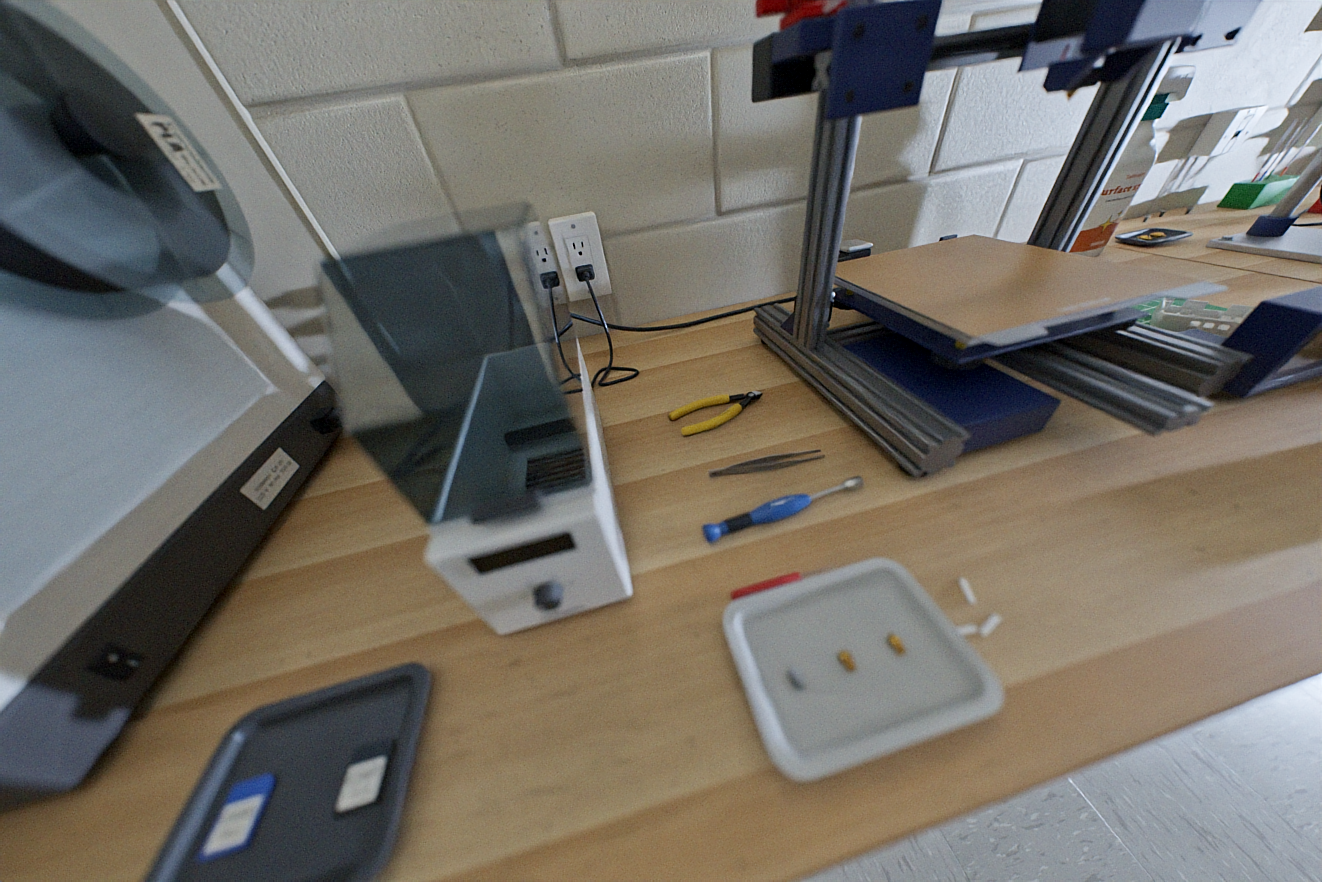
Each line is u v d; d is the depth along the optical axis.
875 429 0.377
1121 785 0.755
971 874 0.694
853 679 0.231
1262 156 0.812
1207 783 0.743
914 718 0.208
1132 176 0.601
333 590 0.333
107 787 0.239
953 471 0.349
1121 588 0.254
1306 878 0.646
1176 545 0.272
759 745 0.215
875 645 0.244
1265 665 0.214
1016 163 0.696
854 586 0.273
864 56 0.269
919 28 0.266
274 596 0.336
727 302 0.728
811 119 0.577
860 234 0.708
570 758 0.221
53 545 0.244
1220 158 0.790
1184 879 0.661
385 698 0.256
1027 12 0.559
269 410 0.419
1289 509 0.282
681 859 0.185
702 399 0.473
